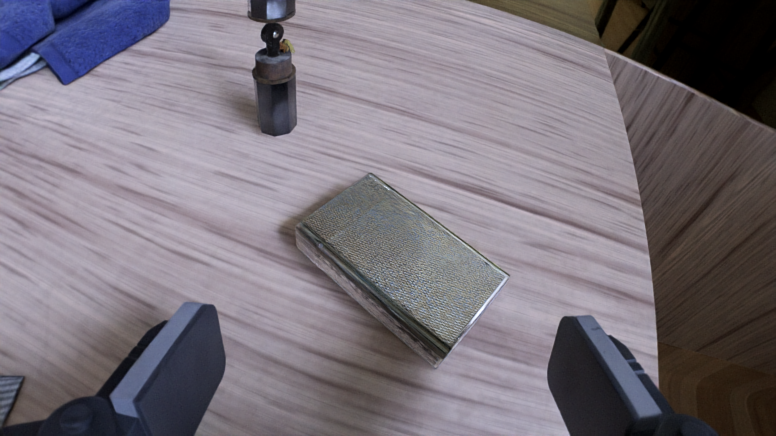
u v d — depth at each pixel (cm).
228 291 13.9
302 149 18.8
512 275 15.9
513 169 19.9
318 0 29.9
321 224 14.3
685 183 39.0
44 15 19.9
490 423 12.2
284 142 19.0
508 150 20.8
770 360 56.9
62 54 19.6
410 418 12.0
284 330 13.3
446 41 27.8
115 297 12.9
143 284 13.4
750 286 46.1
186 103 20.0
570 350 8.7
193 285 13.8
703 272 47.4
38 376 10.5
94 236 14.3
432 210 17.5
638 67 32.2
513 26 31.8
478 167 19.6
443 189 18.4
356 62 24.3
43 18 19.9
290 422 11.4
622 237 18.1
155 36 24.4
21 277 12.5
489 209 18.0
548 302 15.3
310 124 20.0
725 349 58.5
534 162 20.5
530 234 17.4
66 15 23.0
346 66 23.8
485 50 27.8
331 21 27.6
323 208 14.8
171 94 20.4
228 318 13.2
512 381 13.2
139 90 20.4
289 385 12.2
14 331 11.2
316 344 13.2
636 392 6.4
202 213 15.8
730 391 67.2
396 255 13.9
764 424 64.2
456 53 26.8
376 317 13.7
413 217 15.1
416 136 20.5
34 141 17.0
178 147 17.9
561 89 26.0
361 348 13.3
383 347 13.4
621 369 7.1
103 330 12.0
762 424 64.2
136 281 13.4
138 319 12.6
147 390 6.0
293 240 15.6
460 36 28.7
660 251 47.5
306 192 17.2
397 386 12.6
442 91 23.4
